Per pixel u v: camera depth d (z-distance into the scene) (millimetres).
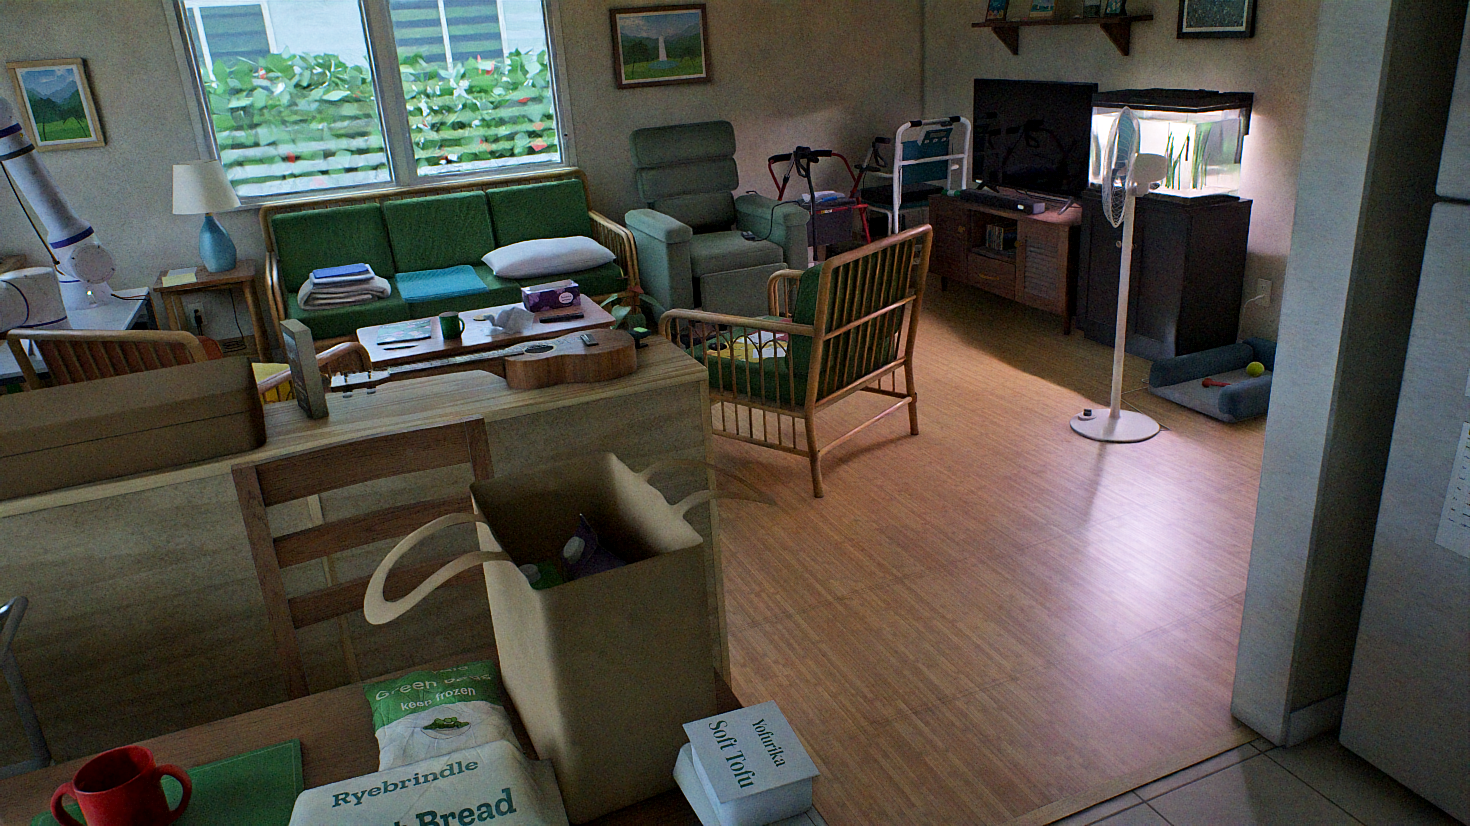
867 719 2450
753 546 3288
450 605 2070
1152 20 4754
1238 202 4351
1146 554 3087
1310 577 2131
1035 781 2220
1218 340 4562
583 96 5734
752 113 6153
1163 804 2134
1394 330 1995
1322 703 2277
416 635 2061
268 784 1224
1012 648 2682
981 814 2140
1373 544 2040
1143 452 3774
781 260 5313
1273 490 2143
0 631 1646
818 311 3326
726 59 5990
